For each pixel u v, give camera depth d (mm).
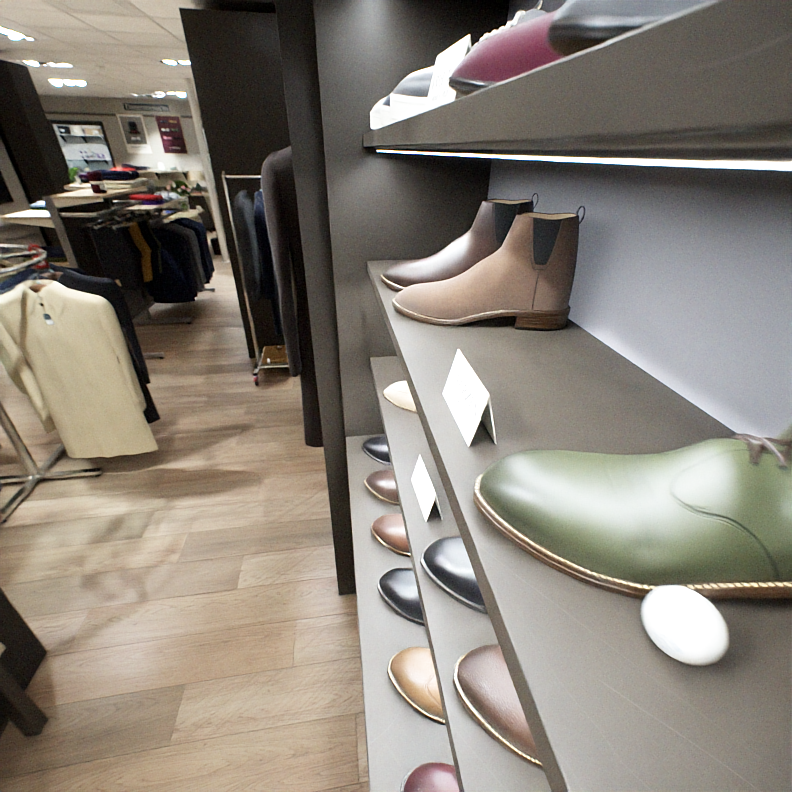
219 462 2756
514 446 413
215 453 2837
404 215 1061
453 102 288
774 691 230
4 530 2282
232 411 3291
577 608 268
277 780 1384
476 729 450
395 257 1110
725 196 434
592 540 270
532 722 229
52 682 1641
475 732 448
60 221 3428
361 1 852
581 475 292
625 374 545
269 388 3608
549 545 289
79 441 2492
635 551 263
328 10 851
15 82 4786
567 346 622
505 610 267
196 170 9646
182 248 4644
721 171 437
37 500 2472
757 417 416
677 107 108
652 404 481
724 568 256
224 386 3639
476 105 246
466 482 368
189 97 6413
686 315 489
